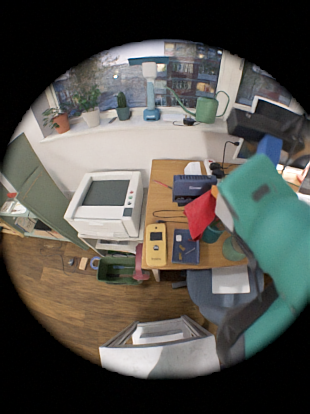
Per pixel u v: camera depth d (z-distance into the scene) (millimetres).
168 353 315
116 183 761
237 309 132
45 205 739
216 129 614
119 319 853
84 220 593
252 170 118
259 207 120
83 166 817
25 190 594
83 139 660
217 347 107
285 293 71
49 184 776
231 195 126
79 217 603
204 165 748
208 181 476
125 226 630
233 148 716
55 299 874
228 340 97
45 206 739
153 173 695
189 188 502
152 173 695
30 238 1190
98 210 629
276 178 114
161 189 629
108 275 1026
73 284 978
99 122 634
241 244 145
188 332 716
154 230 478
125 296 964
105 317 852
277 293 112
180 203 571
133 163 819
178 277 1067
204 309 359
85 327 781
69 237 966
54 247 1162
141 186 816
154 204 577
